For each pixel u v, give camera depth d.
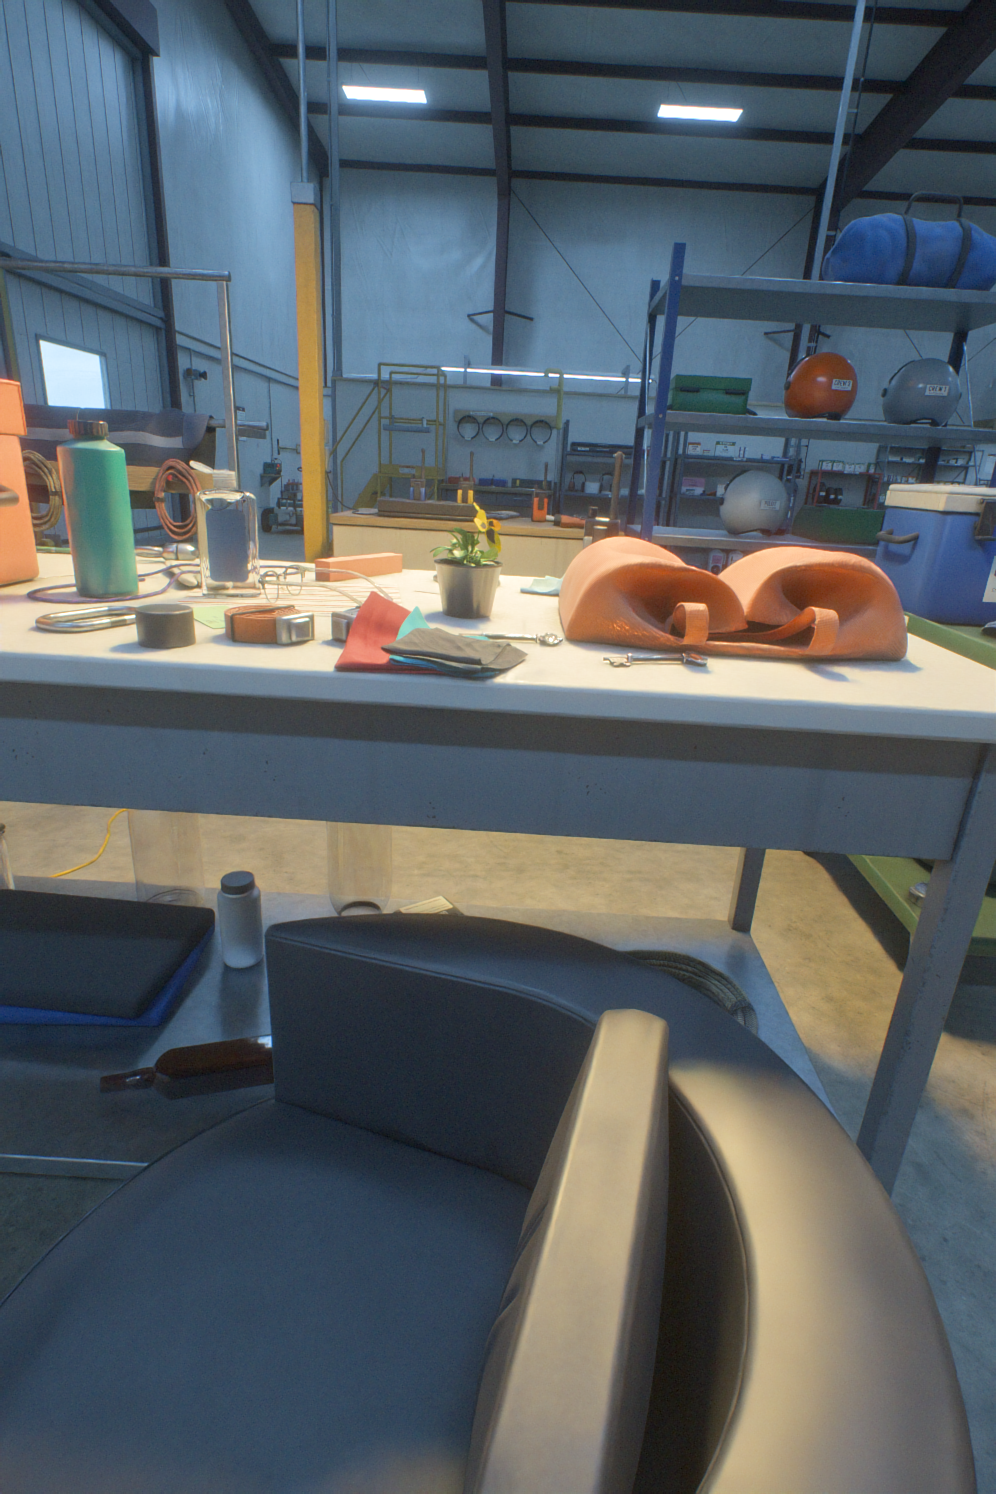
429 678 0.710
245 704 0.774
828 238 14.170
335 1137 0.807
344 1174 0.767
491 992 0.722
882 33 10.301
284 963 0.783
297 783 0.802
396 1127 0.814
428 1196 0.752
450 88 12.139
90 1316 0.627
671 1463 0.562
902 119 11.435
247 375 11.646
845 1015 1.713
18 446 1.010
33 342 6.708
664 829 0.810
